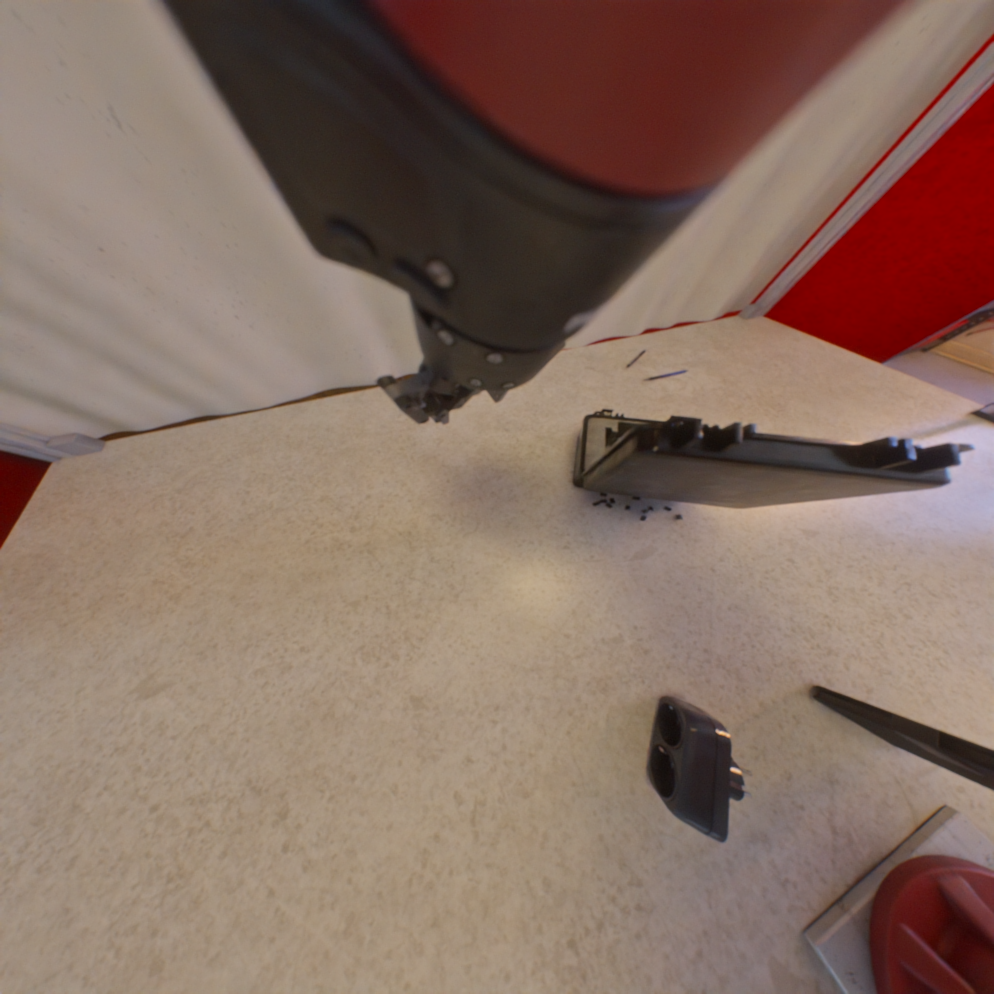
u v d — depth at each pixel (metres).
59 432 0.443
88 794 0.229
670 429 0.172
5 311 0.310
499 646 0.294
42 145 0.232
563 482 0.425
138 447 0.467
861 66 0.372
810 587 0.332
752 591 0.329
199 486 0.418
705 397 0.554
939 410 0.532
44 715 0.259
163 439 0.478
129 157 0.253
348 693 0.270
